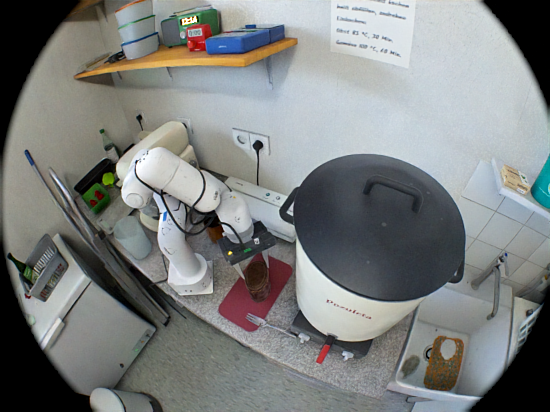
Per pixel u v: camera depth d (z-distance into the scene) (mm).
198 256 816
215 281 831
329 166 530
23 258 831
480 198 609
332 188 464
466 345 814
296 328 626
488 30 311
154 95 1060
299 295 605
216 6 609
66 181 1079
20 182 766
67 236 1158
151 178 461
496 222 615
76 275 845
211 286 812
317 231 413
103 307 979
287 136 864
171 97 1012
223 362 1340
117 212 1045
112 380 1051
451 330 890
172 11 676
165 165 464
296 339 684
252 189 1029
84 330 856
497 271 593
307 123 787
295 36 594
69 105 941
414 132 617
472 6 296
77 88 946
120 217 1022
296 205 466
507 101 392
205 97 918
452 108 507
